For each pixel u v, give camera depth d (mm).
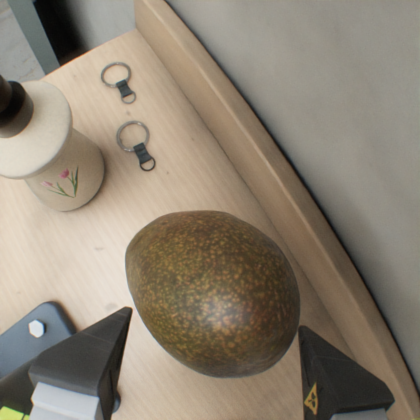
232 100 265
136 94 330
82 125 318
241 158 299
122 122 324
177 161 324
